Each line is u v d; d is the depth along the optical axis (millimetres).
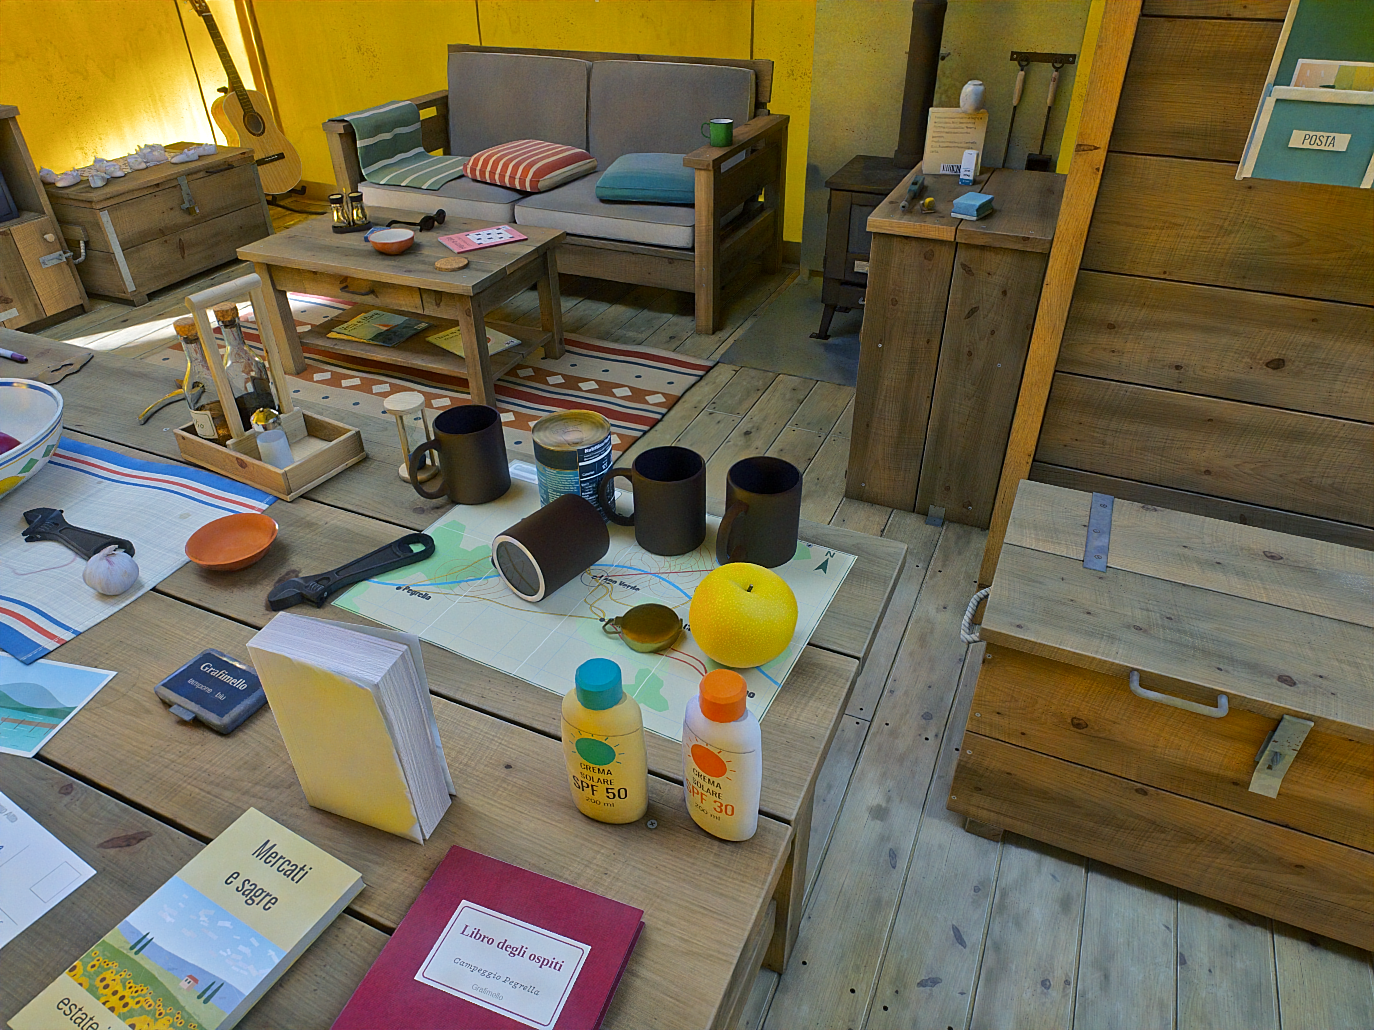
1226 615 1317
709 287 3244
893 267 2052
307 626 635
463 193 3515
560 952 598
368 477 1127
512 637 880
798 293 3673
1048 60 3001
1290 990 1331
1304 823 1267
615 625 870
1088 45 3098
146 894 655
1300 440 1574
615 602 921
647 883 659
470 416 1087
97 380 1368
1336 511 1611
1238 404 1586
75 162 3891
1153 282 1542
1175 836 1377
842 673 834
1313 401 1533
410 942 606
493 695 816
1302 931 1406
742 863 671
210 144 4079
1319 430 1553
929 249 1997
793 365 3114
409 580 955
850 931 1419
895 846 1545
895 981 1353
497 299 2771
